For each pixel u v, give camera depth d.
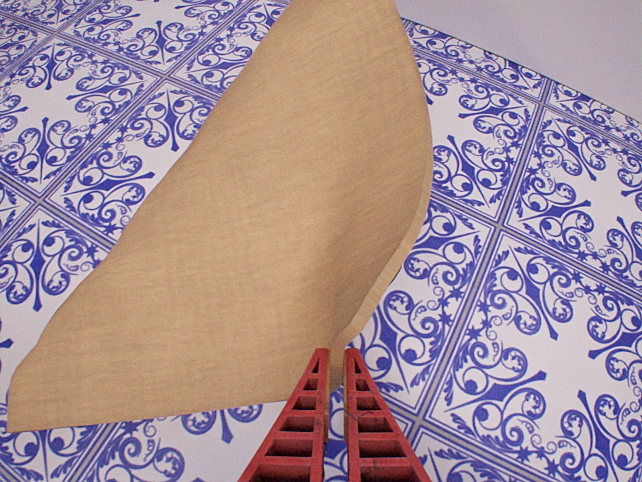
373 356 0.212
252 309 0.200
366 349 0.213
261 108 0.210
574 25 0.277
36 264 0.226
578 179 0.271
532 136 0.287
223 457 0.186
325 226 0.195
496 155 0.277
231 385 0.189
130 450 0.185
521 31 0.301
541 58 0.309
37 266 0.226
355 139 0.192
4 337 0.206
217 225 0.206
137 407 0.176
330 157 0.197
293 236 0.201
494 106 0.299
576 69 0.300
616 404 0.202
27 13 0.338
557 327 0.222
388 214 0.163
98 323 0.188
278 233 0.203
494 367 0.211
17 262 0.226
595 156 0.282
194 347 0.191
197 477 0.182
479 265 0.238
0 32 0.325
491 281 0.234
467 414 0.200
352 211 0.184
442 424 0.197
